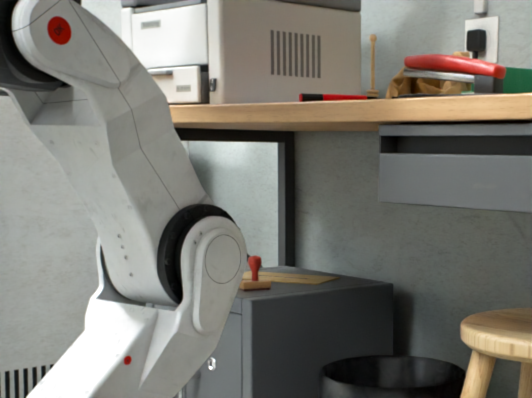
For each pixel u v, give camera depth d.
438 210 2.022
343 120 1.297
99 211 1.292
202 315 1.287
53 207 2.271
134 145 1.232
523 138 1.128
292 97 1.904
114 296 1.393
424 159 1.203
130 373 1.261
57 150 1.258
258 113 1.432
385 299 2.030
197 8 1.829
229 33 1.796
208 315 1.296
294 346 1.879
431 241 2.044
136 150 1.239
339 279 2.087
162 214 1.280
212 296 1.298
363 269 2.208
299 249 2.374
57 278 2.294
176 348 1.281
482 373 1.405
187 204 1.313
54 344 2.305
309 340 1.902
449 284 2.015
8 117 2.186
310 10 1.914
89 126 1.189
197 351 1.309
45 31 1.089
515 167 1.100
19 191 2.216
